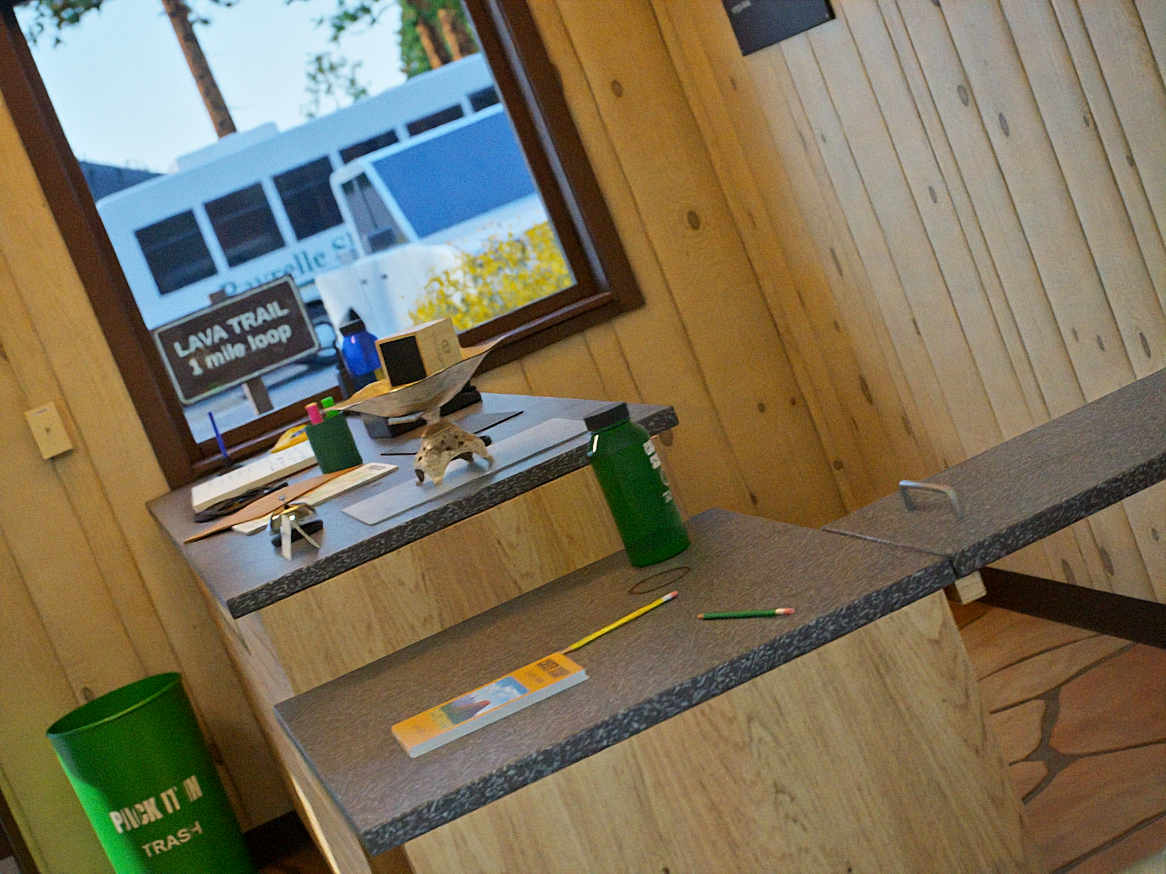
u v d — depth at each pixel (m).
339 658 2.912
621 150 5.160
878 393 4.920
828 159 4.624
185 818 4.587
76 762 4.563
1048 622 4.498
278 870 4.935
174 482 4.892
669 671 2.265
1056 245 3.806
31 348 4.809
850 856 2.262
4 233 4.782
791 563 2.529
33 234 4.799
